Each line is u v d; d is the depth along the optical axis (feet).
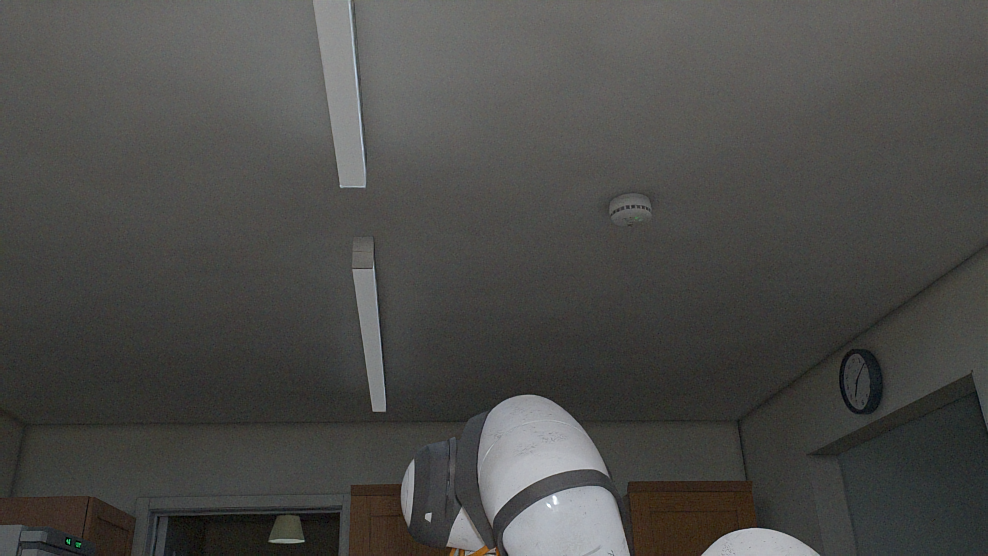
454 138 6.509
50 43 5.411
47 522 11.386
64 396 12.420
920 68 5.890
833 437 11.600
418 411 13.764
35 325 9.826
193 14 5.197
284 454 13.977
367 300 8.561
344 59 5.106
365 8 5.184
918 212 7.853
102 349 10.633
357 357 11.201
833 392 11.608
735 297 9.636
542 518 2.151
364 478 13.934
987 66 5.895
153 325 9.933
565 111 6.225
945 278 9.224
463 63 5.688
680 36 5.502
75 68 5.640
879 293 9.642
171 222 7.629
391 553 12.588
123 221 7.589
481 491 2.344
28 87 5.813
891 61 5.808
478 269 8.741
